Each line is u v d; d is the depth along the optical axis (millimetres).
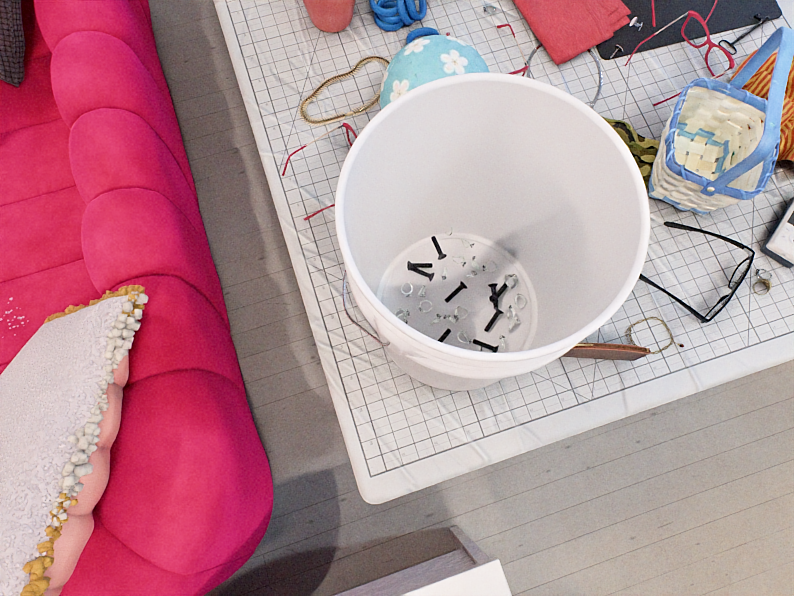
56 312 1466
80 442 892
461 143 694
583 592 1641
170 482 1078
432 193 796
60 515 863
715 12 1061
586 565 1661
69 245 1523
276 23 1050
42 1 1415
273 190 957
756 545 1682
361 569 1652
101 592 1023
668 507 1708
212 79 2118
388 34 1046
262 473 1449
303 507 1698
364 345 882
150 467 1083
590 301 632
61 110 1374
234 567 1395
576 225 704
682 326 895
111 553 1047
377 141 597
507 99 615
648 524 1694
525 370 594
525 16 1040
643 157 973
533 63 1031
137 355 1163
